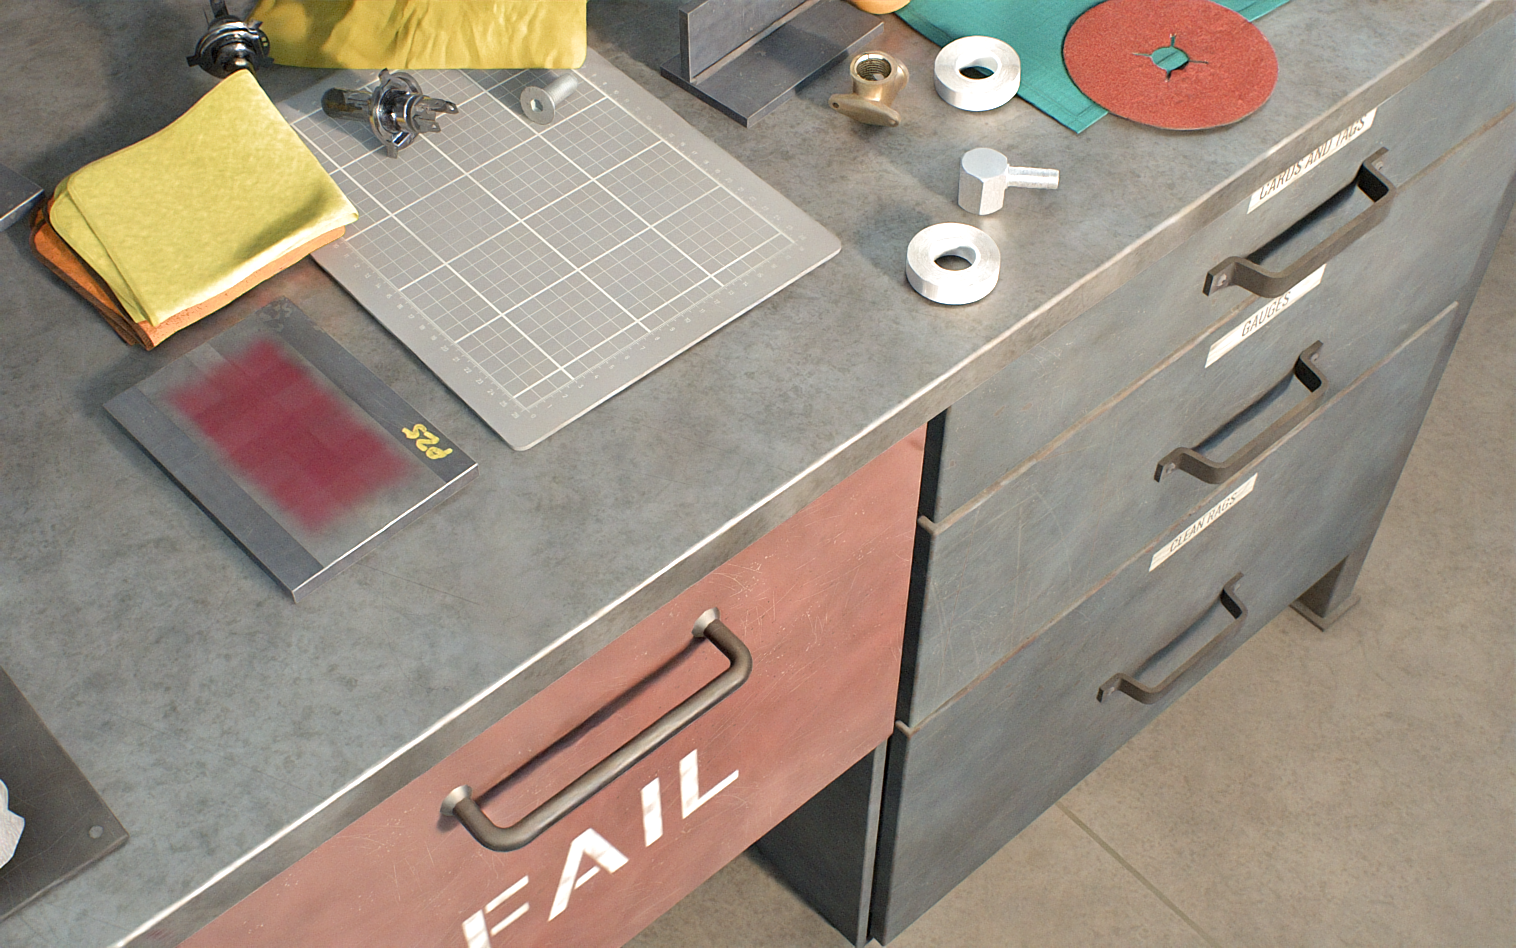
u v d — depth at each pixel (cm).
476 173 107.6
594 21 116.7
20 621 89.2
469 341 99.5
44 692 86.7
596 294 101.7
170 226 103.5
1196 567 153.2
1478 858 181.0
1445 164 135.7
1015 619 132.5
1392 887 179.1
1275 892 178.8
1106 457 125.7
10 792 83.1
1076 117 110.7
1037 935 176.2
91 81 113.3
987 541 120.6
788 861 160.7
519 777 97.6
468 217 105.3
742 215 105.4
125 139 110.1
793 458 95.2
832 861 152.6
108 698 86.5
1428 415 215.4
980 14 116.6
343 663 87.7
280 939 91.2
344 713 86.0
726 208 105.8
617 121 110.3
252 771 84.2
